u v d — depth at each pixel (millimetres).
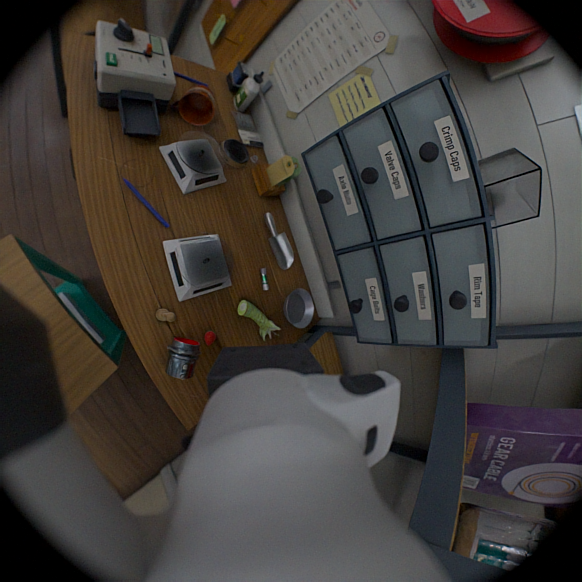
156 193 291
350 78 304
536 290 234
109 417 682
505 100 168
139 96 215
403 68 239
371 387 99
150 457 772
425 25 176
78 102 174
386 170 224
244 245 430
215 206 381
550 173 168
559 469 109
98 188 219
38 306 230
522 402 284
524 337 253
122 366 786
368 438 88
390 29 211
